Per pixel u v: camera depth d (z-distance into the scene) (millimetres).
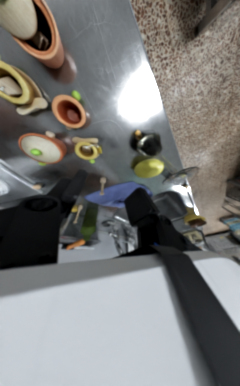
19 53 142
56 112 170
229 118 945
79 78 167
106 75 168
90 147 229
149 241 68
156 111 217
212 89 766
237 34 589
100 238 692
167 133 256
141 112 214
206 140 1088
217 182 1731
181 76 690
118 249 600
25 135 169
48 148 181
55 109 167
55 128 216
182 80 706
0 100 174
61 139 233
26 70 154
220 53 635
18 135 216
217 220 3534
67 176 316
